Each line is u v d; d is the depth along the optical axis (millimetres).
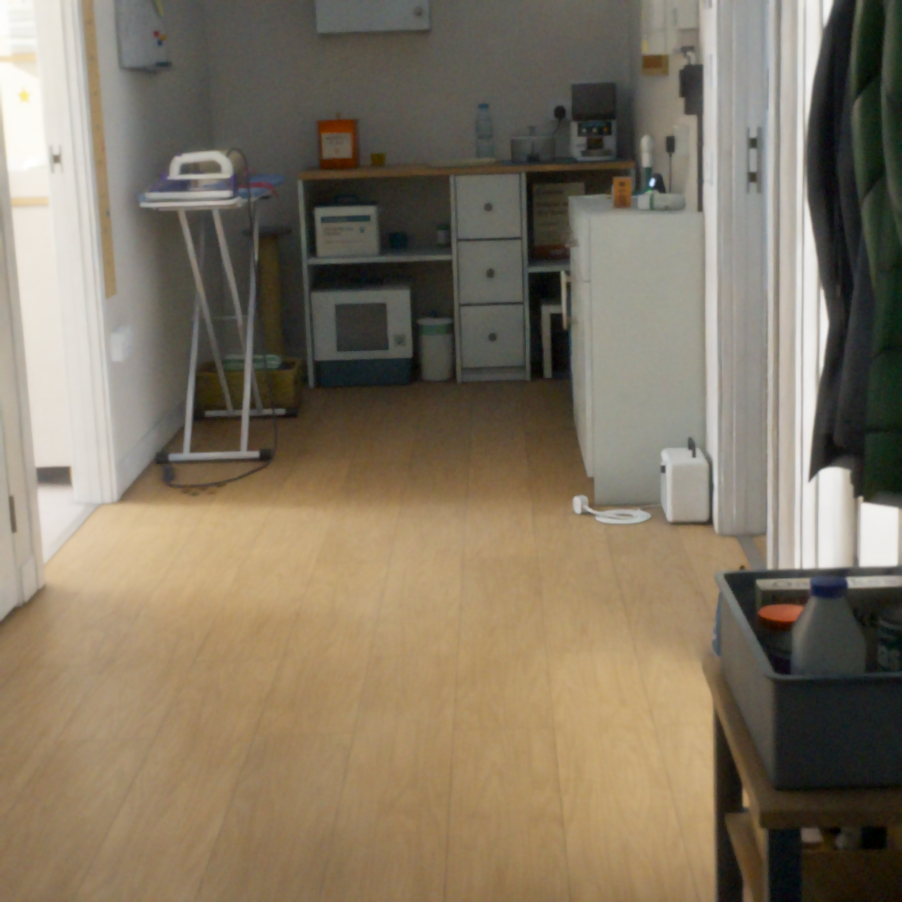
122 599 4273
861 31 1802
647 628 3901
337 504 5146
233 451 5944
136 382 5676
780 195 3546
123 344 5340
